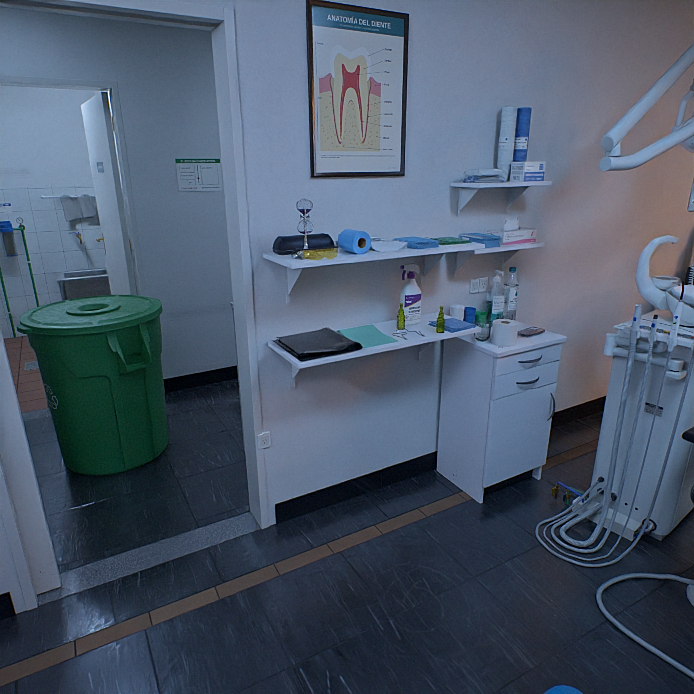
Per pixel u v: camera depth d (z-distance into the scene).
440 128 2.238
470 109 2.286
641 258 2.316
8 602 1.901
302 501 2.443
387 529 2.368
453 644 1.797
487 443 2.423
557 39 2.411
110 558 2.207
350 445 2.500
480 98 2.295
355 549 2.247
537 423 2.553
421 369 2.585
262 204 1.950
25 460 1.851
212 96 3.414
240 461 2.926
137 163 3.311
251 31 1.761
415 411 2.647
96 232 5.217
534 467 2.647
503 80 2.328
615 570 2.118
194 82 3.338
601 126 2.717
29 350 4.750
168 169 3.410
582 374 3.267
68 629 1.868
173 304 3.676
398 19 1.997
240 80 1.788
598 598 1.960
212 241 3.684
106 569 2.146
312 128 1.944
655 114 2.900
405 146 2.179
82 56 3.013
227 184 1.966
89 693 1.640
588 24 2.477
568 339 3.096
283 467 2.343
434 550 2.237
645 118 2.869
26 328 2.505
